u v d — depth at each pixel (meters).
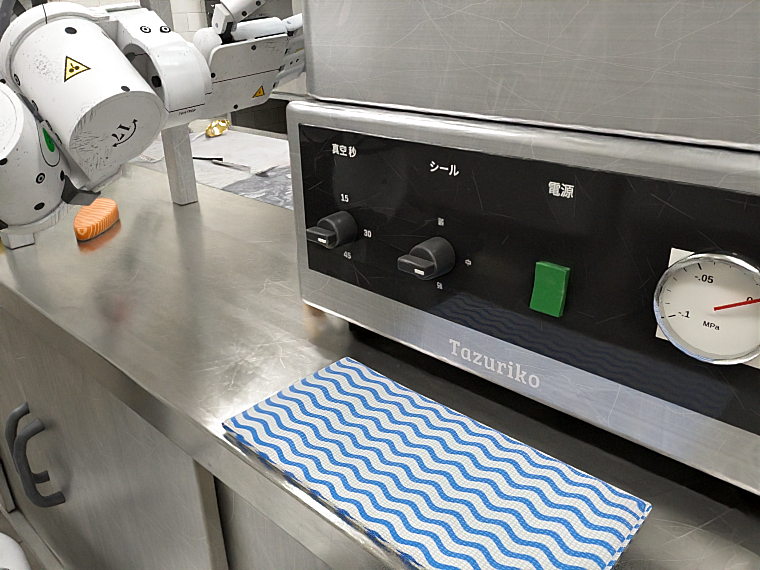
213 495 0.556
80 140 0.440
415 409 0.448
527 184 0.371
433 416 0.440
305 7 0.469
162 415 0.483
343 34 0.450
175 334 0.568
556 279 0.371
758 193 0.291
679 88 0.311
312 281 0.549
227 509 0.565
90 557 0.918
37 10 0.439
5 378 1.026
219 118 3.922
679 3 0.299
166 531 0.637
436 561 0.325
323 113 0.474
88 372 0.575
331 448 0.410
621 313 0.356
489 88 0.383
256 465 0.403
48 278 0.693
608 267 0.353
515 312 0.407
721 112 0.302
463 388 0.478
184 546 0.613
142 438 0.598
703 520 0.352
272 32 0.537
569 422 0.437
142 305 0.625
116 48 0.464
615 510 0.355
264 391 0.480
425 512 0.357
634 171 0.327
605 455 0.404
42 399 0.815
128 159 0.493
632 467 0.394
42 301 0.638
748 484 0.338
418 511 0.357
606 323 0.365
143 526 0.686
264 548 0.536
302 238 0.539
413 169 0.428
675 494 0.371
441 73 0.404
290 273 0.692
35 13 0.438
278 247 0.767
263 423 0.432
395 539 0.339
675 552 0.333
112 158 0.479
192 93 0.490
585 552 0.329
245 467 0.411
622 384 0.370
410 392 0.469
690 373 0.340
